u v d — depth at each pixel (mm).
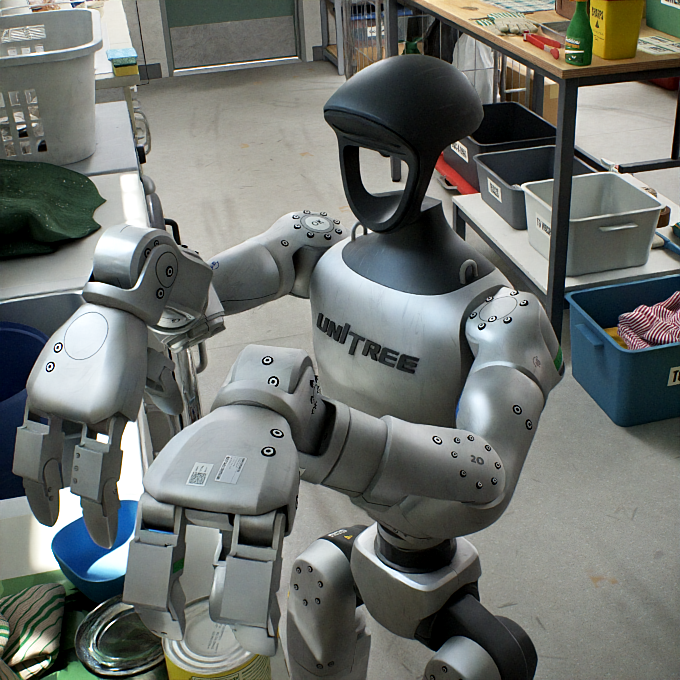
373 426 659
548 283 2824
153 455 1595
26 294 1449
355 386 929
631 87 5578
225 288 918
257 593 505
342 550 1178
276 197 4248
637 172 4024
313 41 6470
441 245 887
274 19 6439
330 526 2290
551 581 2090
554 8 3146
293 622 1209
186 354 1804
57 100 2018
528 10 3127
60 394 660
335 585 1156
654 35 2751
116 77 2611
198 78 6261
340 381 946
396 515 993
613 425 2595
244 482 519
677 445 2500
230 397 582
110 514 665
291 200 4206
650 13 2816
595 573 2104
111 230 697
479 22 2986
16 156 2069
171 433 1586
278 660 784
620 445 2514
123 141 2244
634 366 2464
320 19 6411
